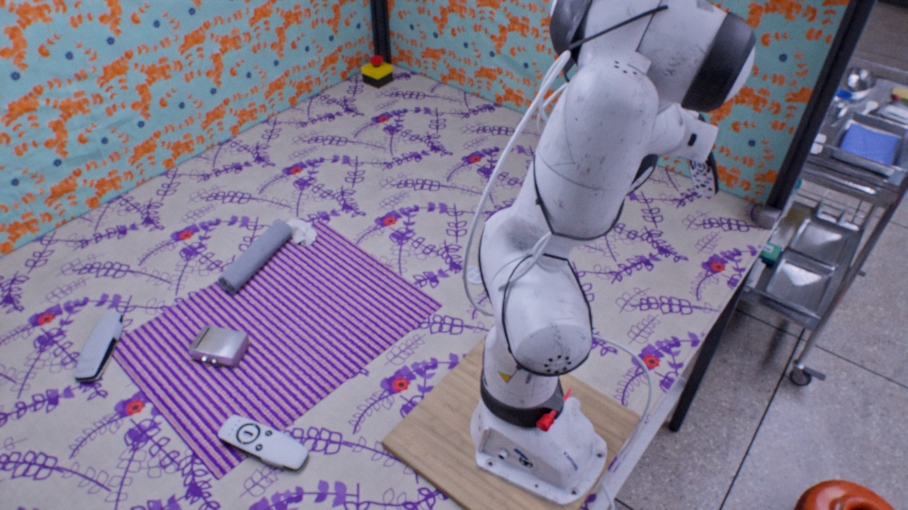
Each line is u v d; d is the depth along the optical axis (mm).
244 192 1548
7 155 1293
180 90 1547
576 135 628
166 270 1344
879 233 1761
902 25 4636
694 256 1379
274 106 1804
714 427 2105
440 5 1805
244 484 985
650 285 1312
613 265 1357
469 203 1516
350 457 1021
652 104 615
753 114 1405
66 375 1139
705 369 1849
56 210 1427
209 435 1046
